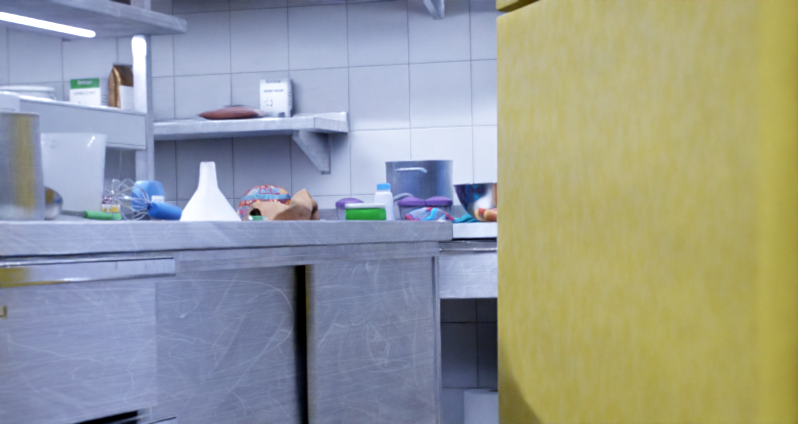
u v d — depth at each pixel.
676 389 1.884
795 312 1.693
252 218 2.901
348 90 5.667
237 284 2.734
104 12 3.421
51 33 3.716
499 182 2.449
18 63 6.042
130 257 2.231
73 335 2.153
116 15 3.467
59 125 3.416
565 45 2.203
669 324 1.901
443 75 5.567
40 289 2.084
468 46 5.542
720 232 1.782
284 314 2.906
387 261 3.296
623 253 2.023
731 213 1.759
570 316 2.185
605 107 2.076
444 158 5.565
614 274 2.048
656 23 1.935
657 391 1.932
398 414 3.333
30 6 3.286
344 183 5.670
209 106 5.820
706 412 1.814
